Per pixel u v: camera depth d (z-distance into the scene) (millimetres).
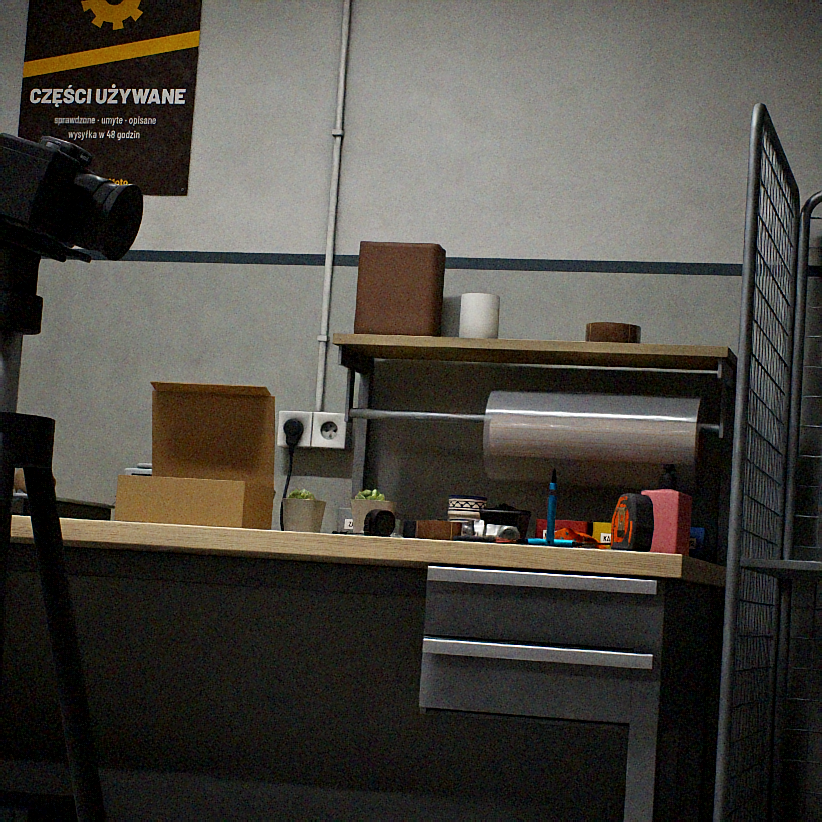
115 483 4676
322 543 3738
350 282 4585
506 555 3651
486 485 4461
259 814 4514
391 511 4113
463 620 3690
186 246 4692
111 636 4641
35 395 4748
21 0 4859
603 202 4460
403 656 4469
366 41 4633
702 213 4404
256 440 4048
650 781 3578
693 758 4196
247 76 4696
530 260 4487
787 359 4254
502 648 3633
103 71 4784
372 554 3712
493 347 4232
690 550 4115
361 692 4484
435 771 4426
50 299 4763
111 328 4717
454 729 4425
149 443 4666
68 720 1789
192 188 4702
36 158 1691
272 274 4633
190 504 3891
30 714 4671
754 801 4253
